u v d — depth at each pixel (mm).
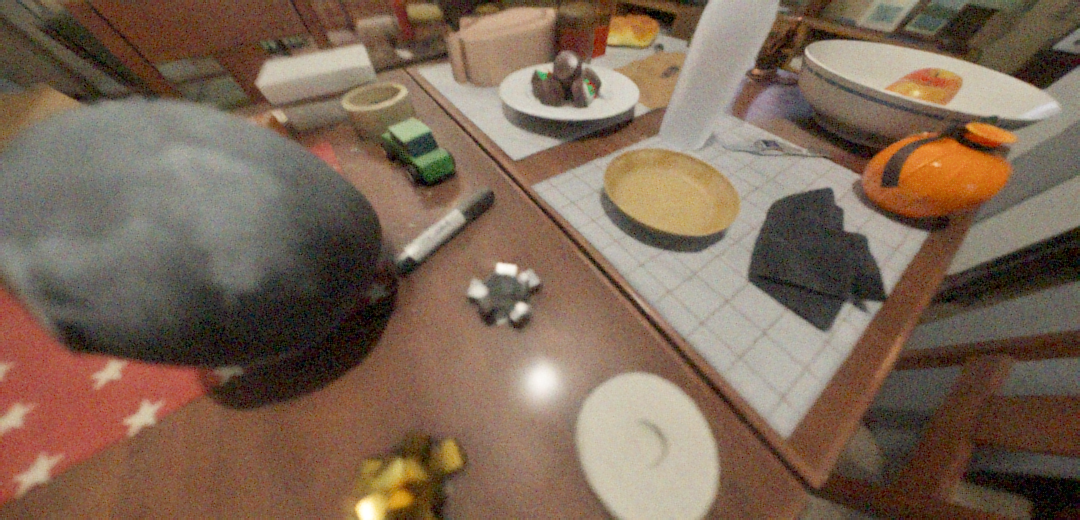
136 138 89
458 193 294
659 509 122
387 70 1603
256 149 114
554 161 328
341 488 144
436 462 139
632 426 151
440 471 132
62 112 89
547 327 201
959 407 301
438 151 290
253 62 538
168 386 175
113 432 158
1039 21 1005
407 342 194
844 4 1421
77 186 80
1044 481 677
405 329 200
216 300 102
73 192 80
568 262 236
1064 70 869
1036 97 282
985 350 342
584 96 349
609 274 232
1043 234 610
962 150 216
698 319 201
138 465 149
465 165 325
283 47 1610
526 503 140
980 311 570
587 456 135
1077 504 556
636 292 217
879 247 241
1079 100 544
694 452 135
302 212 121
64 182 80
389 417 165
